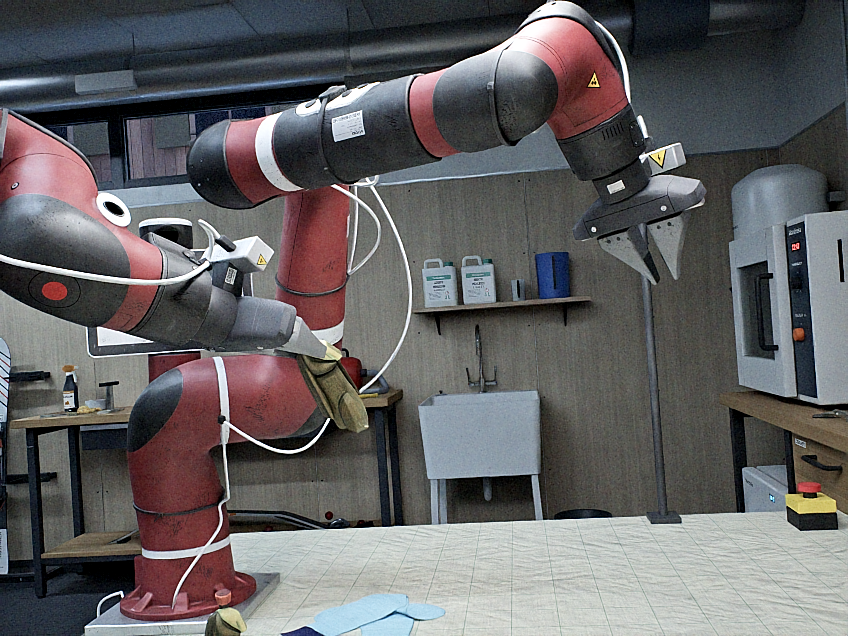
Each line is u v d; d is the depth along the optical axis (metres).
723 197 4.071
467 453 3.631
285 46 3.847
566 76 0.749
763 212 3.326
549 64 0.730
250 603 1.241
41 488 4.490
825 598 1.146
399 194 4.261
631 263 0.917
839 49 3.263
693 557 1.373
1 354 4.418
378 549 1.558
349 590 1.321
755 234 2.580
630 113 0.834
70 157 0.723
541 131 4.175
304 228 1.127
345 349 4.165
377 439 3.827
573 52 0.765
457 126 0.745
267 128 0.880
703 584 1.235
